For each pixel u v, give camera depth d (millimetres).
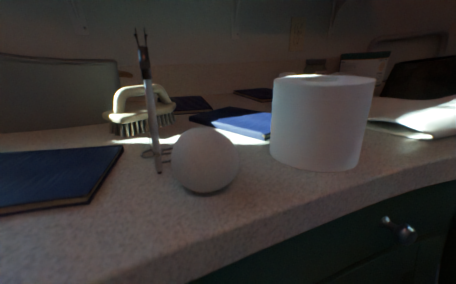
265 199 229
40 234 195
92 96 460
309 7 905
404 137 384
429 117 389
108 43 657
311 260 328
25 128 439
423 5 1162
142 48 230
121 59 681
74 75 437
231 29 790
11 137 413
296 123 272
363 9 1025
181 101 649
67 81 436
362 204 273
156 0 676
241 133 406
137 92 423
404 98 608
